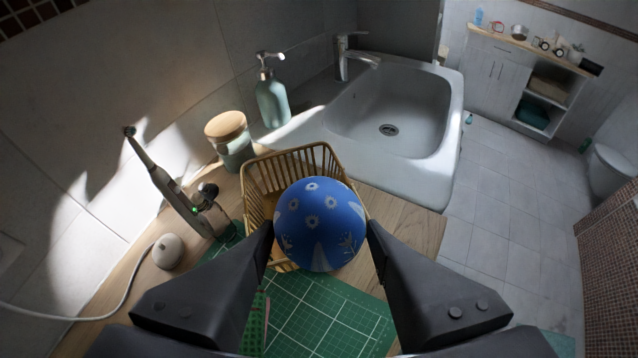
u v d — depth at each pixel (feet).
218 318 0.178
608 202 2.177
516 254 3.187
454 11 5.016
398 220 1.065
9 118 0.363
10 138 0.384
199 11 0.952
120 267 0.992
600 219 2.301
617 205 1.938
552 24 3.235
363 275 0.911
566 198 3.645
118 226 0.995
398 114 2.403
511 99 4.928
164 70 0.961
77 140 0.666
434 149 1.725
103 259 0.922
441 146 1.377
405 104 2.504
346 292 0.863
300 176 1.322
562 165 4.360
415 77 2.352
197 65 1.130
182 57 1.019
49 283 0.602
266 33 1.470
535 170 4.420
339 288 0.878
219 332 0.168
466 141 5.408
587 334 1.658
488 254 3.352
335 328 0.767
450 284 0.207
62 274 0.674
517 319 2.412
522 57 3.890
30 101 0.418
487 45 4.377
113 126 0.823
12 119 0.374
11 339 0.391
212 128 1.168
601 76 2.974
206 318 0.172
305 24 1.785
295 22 1.667
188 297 0.195
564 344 1.777
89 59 0.582
